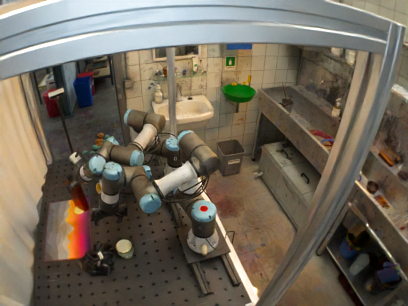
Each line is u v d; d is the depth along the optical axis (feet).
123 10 0.400
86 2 0.365
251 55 7.535
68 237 3.293
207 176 2.574
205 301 2.689
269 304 1.946
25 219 3.111
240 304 2.648
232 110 8.520
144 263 3.101
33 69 0.394
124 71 6.659
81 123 11.716
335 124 6.575
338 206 1.157
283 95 8.569
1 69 0.363
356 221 4.387
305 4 0.495
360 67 0.801
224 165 8.576
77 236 3.331
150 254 3.225
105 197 2.599
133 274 2.948
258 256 6.332
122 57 6.411
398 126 4.696
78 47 0.408
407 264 3.164
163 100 7.442
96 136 10.801
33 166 3.860
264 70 7.981
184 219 3.754
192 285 2.871
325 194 1.177
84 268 2.859
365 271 4.996
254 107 8.721
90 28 0.420
